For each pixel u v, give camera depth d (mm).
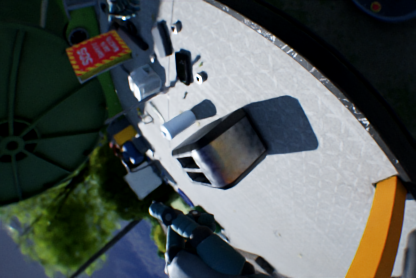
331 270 584
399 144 226
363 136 253
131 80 668
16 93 808
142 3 480
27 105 956
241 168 400
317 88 277
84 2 750
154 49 605
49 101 1139
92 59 685
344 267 497
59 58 973
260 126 445
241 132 413
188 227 134
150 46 614
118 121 1955
